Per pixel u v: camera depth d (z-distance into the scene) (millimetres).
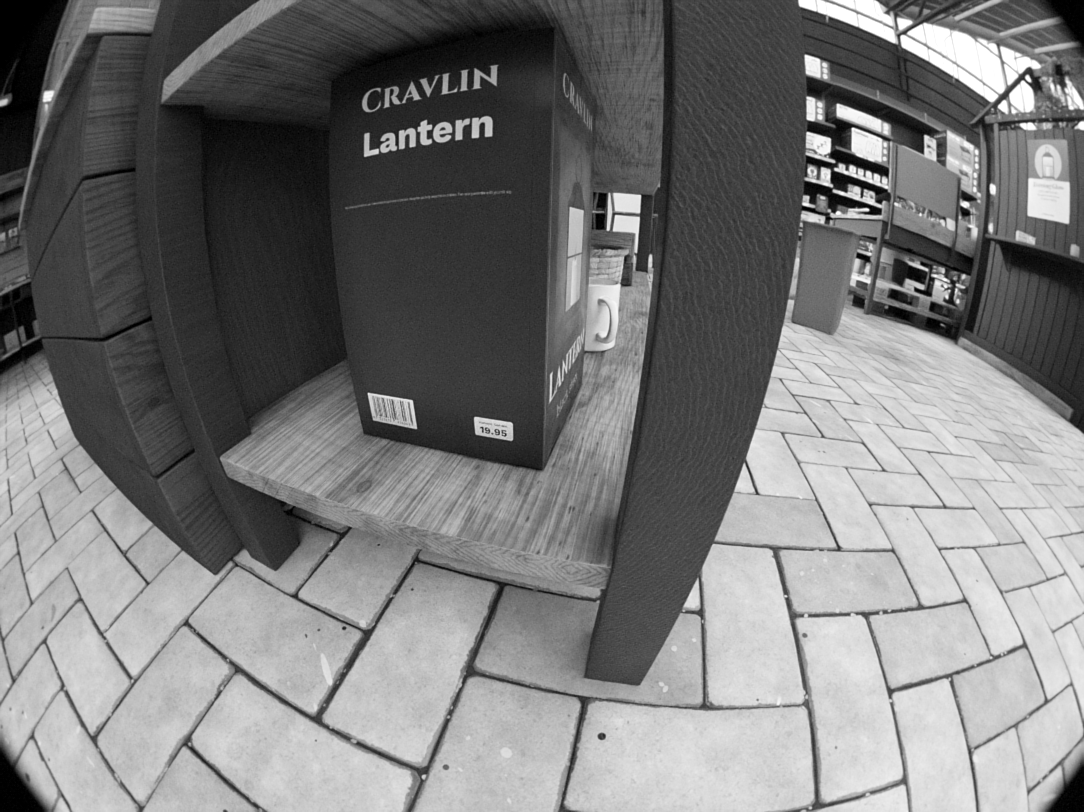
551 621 327
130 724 113
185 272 206
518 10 143
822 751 172
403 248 230
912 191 1672
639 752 208
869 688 210
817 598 323
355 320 266
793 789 150
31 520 228
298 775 156
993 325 1436
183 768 111
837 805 121
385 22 138
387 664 270
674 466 159
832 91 2940
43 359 1273
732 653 283
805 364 1027
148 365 225
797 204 101
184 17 89
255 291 315
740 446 147
